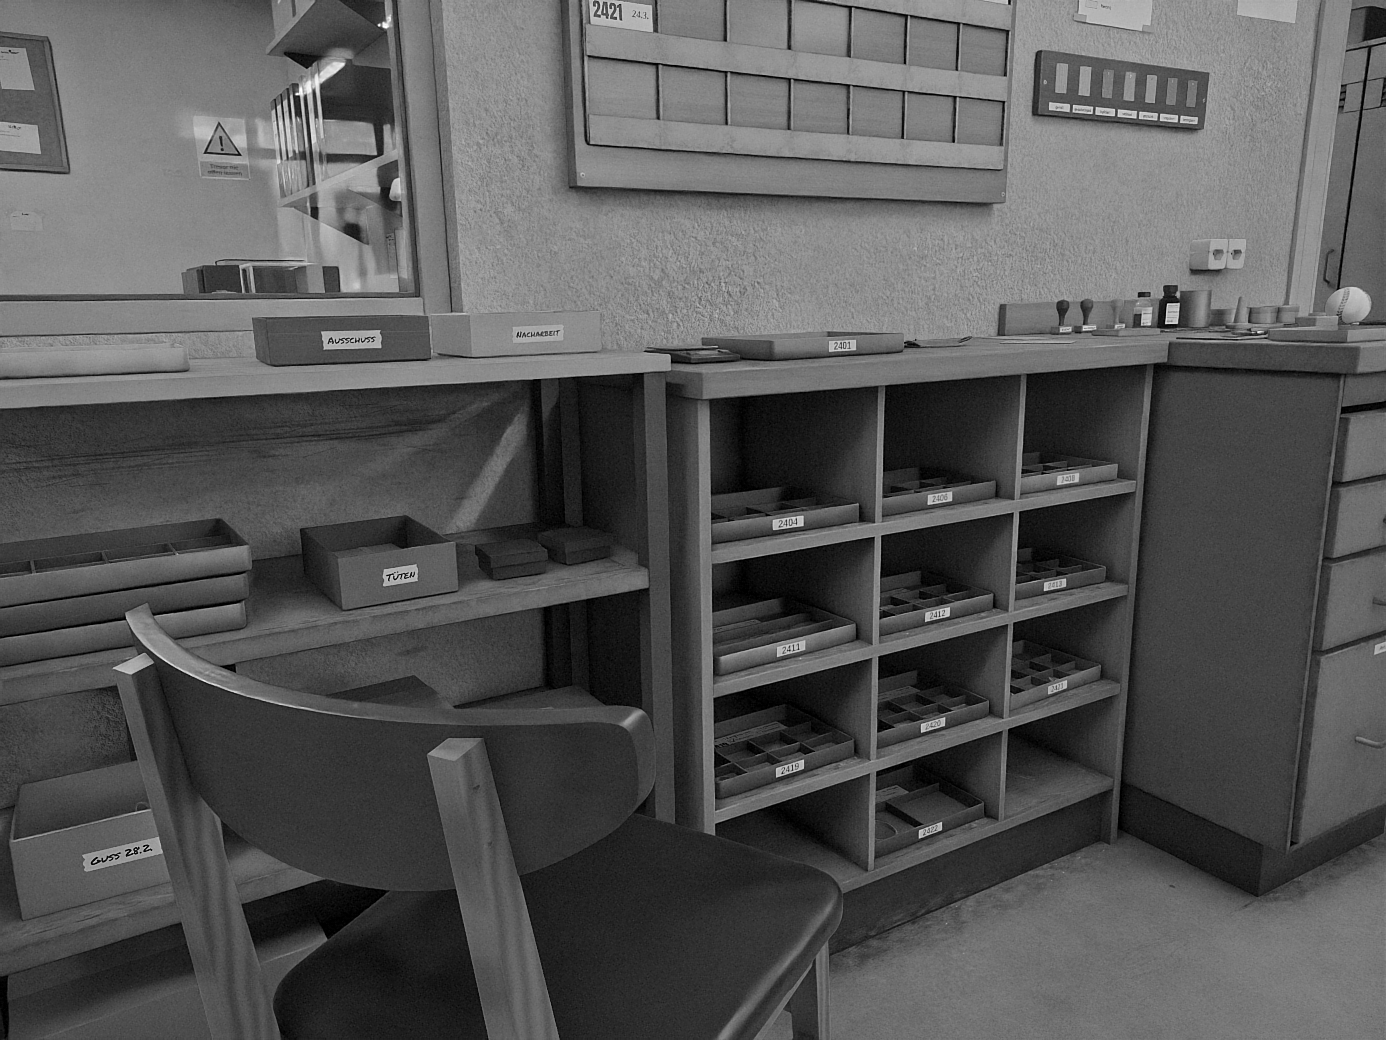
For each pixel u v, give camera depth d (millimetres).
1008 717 1677
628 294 1569
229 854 1134
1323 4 2320
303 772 621
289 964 1160
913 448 1768
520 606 1189
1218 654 1709
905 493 1576
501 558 1220
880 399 1415
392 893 979
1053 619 1921
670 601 1381
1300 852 1768
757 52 1569
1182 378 1701
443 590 1173
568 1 1413
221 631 1054
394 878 623
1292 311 2316
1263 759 1668
